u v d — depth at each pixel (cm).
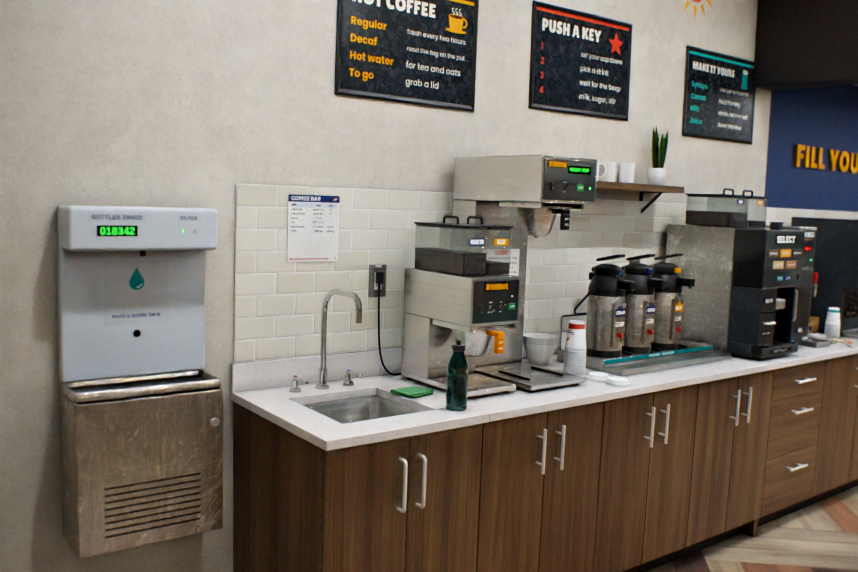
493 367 325.4
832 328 452.9
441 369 303.3
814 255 431.8
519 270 333.8
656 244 414.2
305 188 291.1
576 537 302.8
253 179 279.5
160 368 261.9
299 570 247.7
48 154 239.1
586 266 384.1
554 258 370.6
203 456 256.9
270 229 284.6
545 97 357.4
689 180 426.8
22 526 244.9
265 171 281.9
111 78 247.7
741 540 380.8
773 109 469.0
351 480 238.9
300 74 286.0
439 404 275.1
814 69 424.2
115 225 238.6
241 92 273.6
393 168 313.7
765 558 361.1
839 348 417.5
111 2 245.2
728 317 384.6
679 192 395.0
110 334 251.2
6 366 238.0
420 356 302.8
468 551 270.2
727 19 433.5
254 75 275.7
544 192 288.2
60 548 252.5
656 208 411.3
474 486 268.8
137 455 244.0
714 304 390.4
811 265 430.5
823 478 418.1
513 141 349.4
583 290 384.5
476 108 335.3
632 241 402.5
